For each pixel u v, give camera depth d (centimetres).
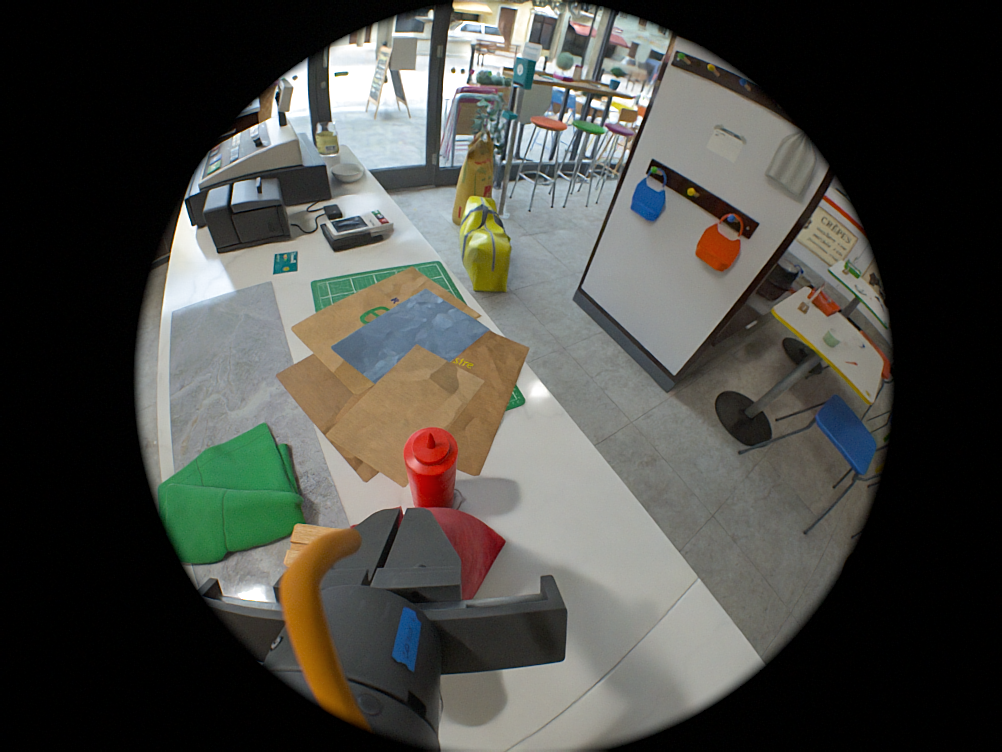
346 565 13.8
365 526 17.4
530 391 60.7
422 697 7.7
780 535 149.5
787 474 174.1
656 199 154.8
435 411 53.7
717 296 150.9
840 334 138.6
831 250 301.3
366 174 105.4
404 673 7.9
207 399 47.4
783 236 118.2
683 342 175.2
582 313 228.3
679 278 164.1
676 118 133.6
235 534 35.6
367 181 102.1
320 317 61.9
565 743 30.2
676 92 127.9
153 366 141.9
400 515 19.4
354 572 12.3
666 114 136.3
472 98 304.6
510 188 340.4
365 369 56.1
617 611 40.7
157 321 158.9
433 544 15.8
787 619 122.7
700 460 169.8
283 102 70.3
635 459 163.3
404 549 15.3
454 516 33.1
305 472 44.3
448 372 59.1
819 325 138.0
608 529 47.5
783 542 147.3
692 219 147.2
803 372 154.7
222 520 35.5
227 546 34.9
